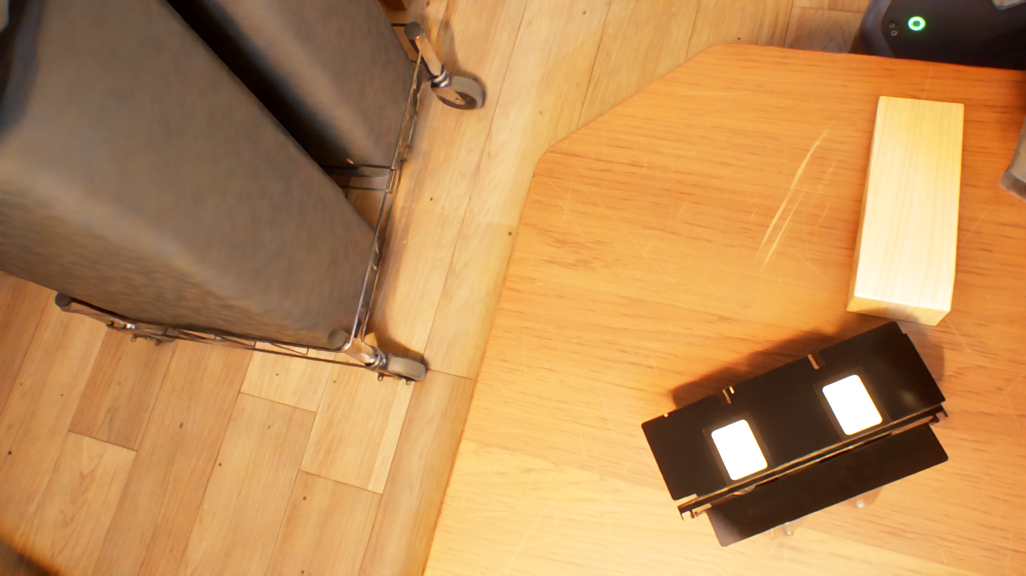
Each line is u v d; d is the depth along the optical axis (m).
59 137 0.643
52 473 1.441
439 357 1.336
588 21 1.454
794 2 1.372
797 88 0.529
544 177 0.552
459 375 1.319
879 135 0.497
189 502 1.364
